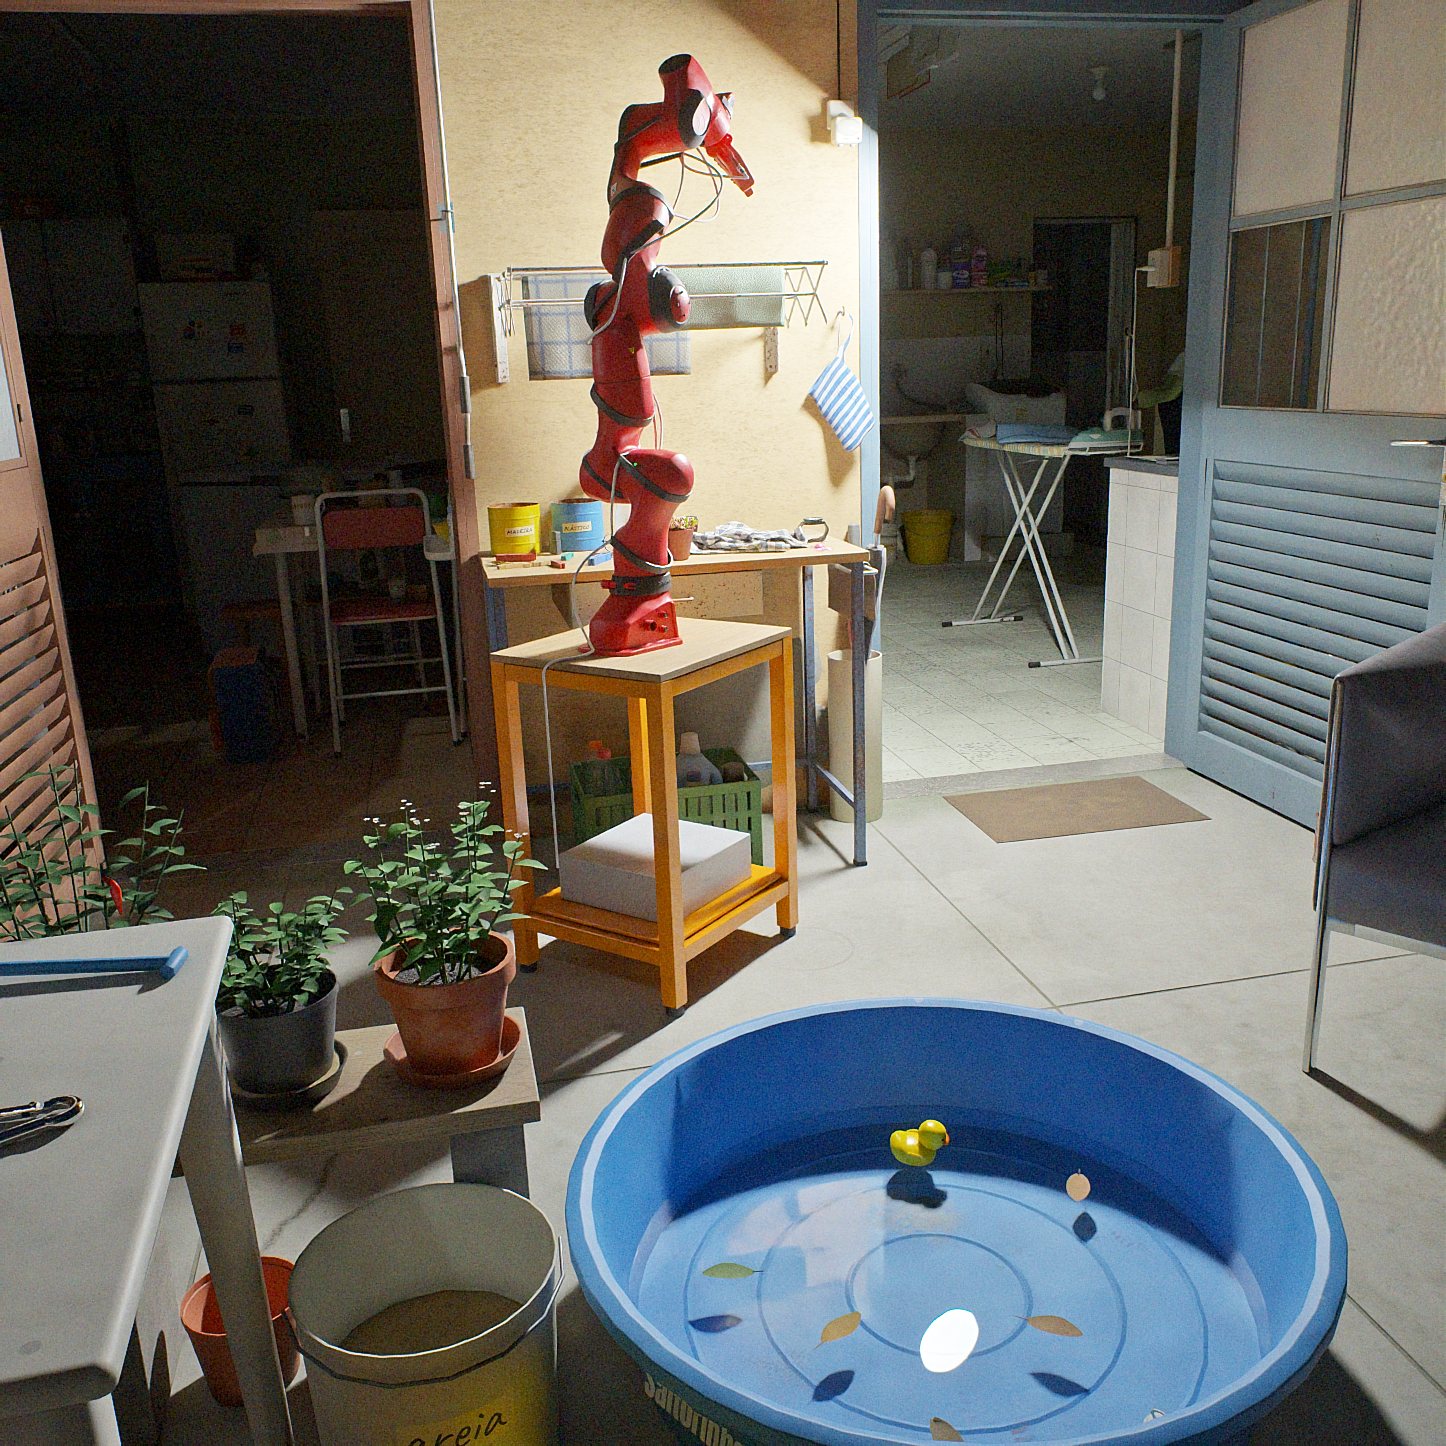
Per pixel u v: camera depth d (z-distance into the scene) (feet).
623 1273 5.804
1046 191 27.125
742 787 10.686
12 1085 3.574
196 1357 5.784
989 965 9.171
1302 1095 7.460
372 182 23.136
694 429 11.371
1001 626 20.262
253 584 19.248
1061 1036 6.898
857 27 10.832
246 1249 4.776
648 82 10.606
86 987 4.135
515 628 11.460
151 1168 3.178
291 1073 5.153
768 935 9.777
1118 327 28.226
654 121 8.570
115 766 14.668
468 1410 4.493
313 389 23.765
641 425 8.441
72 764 10.539
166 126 22.227
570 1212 5.514
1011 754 13.890
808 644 11.926
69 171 22.082
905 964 9.232
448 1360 4.400
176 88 20.155
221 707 14.368
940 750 14.120
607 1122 6.139
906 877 10.751
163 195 22.471
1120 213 27.587
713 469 11.496
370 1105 5.191
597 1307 4.997
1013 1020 7.021
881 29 18.130
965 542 26.446
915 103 23.705
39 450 23.029
